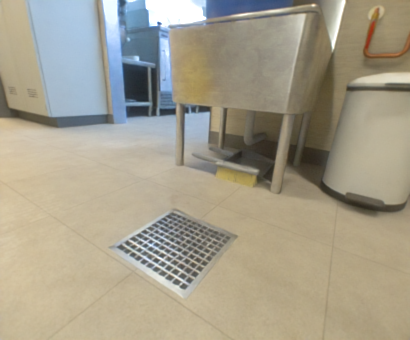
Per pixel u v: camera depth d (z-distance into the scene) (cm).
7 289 33.1
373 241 50.1
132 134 146.8
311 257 43.8
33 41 129.1
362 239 50.6
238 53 62.7
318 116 99.4
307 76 57.5
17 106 167.6
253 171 74.0
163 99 244.1
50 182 69.2
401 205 63.9
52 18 134.0
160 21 230.3
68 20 141.3
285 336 29.1
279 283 37.3
